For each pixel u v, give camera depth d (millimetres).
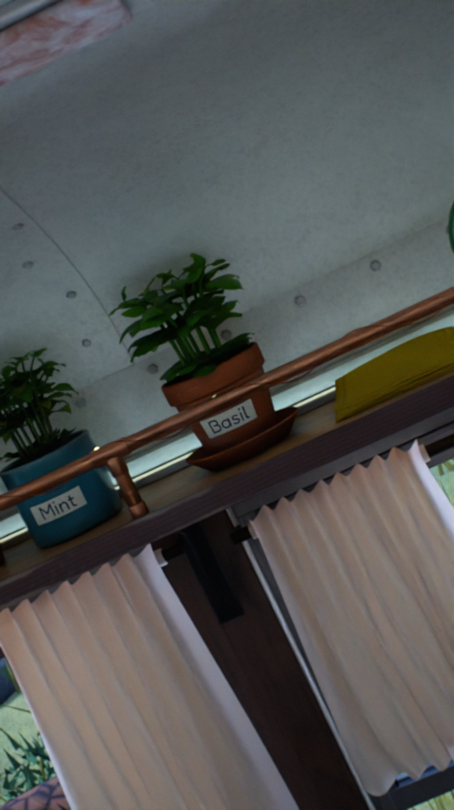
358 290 1495
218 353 1399
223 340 1510
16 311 1471
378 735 1528
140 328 1461
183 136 1327
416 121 1422
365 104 1382
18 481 1412
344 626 1511
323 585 1500
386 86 1370
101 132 1267
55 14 992
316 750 1564
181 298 1497
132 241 1440
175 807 1551
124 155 1319
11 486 1421
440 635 1510
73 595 1510
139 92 1227
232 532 1508
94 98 1205
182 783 1540
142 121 1277
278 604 1566
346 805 1570
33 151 1251
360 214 1475
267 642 1550
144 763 1532
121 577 1480
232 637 1552
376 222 1478
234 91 1291
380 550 1488
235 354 1457
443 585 1485
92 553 1364
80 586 1489
